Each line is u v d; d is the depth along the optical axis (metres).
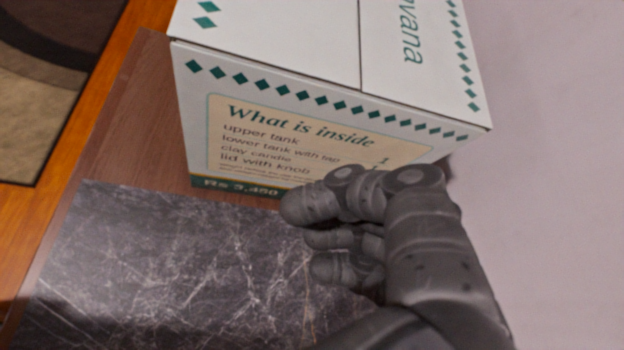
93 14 1.260
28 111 1.037
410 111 0.239
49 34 1.162
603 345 0.280
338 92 0.220
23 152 0.987
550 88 0.378
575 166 0.333
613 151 0.302
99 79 1.175
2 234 0.897
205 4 0.196
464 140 0.278
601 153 0.312
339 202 0.076
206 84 0.218
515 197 0.394
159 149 0.454
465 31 0.306
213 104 0.241
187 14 0.188
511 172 0.407
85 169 0.408
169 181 0.442
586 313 0.297
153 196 0.426
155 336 0.367
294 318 0.432
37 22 1.163
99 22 1.256
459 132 0.265
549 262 0.339
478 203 0.449
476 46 0.521
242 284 0.424
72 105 1.098
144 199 0.420
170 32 0.179
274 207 0.485
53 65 1.124
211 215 0.445
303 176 0.387
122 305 0.367
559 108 0.363
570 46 0.365
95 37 1.225
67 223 0.378
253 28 0.203
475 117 0.257
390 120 0.252
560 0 0.389
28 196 0.954
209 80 0.214
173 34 0.179
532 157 0.383
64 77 1.122
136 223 0.405
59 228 0.373
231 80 0.213
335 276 0.111
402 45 0.258
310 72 0.207
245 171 0.379
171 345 0.369
